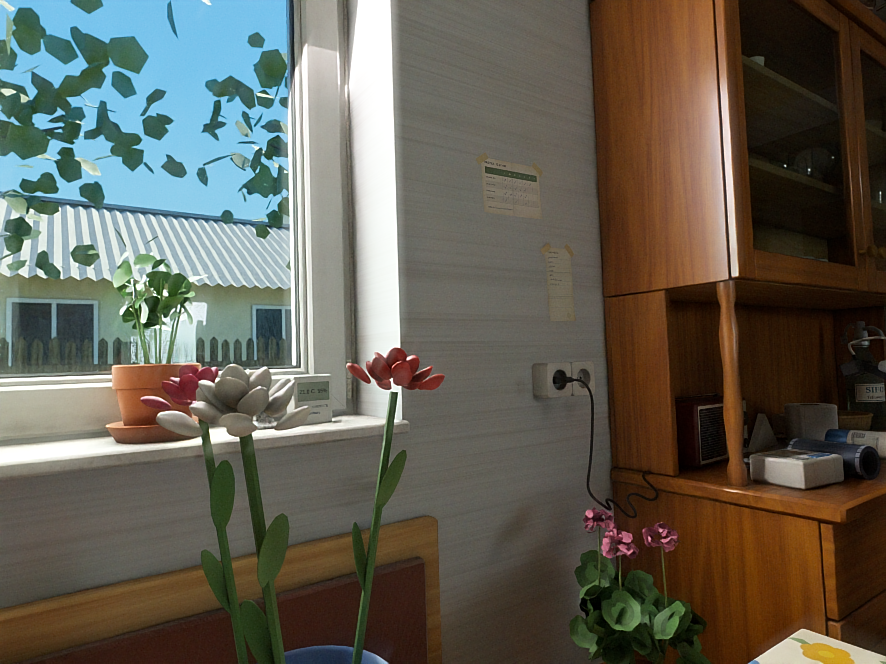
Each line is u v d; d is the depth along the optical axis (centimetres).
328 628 77.5
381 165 98.6
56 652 61.5
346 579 79.9
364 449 88.4
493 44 109.2
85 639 63.6
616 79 119.8
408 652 84.3
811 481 95.5
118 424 78.3
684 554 106.7
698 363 139.6
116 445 71.6
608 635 81.7
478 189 104.8
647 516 113.4
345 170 108.2
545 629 107.6
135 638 64.7
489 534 101.3
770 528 93.9
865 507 88.9
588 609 88.8
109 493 68.7
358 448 87.8
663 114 110.6
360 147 105.4
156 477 71.6
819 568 87.9
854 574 90.0
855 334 169.5
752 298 136.5
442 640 94.3
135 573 69.7
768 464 100.2
